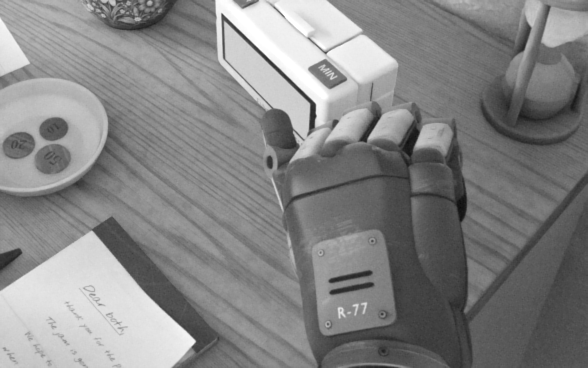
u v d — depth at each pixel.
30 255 0.566
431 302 0.367
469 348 0.367
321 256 0.395
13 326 0.526
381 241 0.381
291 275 0.538
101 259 0.552
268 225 0.564
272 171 0.466
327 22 0.586
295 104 0.577
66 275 0.546
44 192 0.577
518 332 0.766
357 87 0.548
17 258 0.566
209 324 0.521
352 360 0.355
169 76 0.665
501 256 0.534
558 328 0.828
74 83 0.635
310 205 0.409
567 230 0.694
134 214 0.580
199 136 0.621
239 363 0.503
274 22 0.591
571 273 0.774
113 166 0.610
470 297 0.518
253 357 0.504
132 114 0.642
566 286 0.788
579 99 0.586
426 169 0.389
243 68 0.626
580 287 0.776
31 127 0.636
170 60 0.677
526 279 0.667
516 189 0.566
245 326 0.518
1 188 0.576
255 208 0.574
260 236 0.559
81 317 0.525
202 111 0.637
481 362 0.700
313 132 0.467
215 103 0.641
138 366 0.499
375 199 0.391
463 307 0.373
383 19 0.685
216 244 0.558
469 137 0.598
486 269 0.529
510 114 0.583
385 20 0.684
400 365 0.347
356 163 0.403
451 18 0.679
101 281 0.541
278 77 0.582
